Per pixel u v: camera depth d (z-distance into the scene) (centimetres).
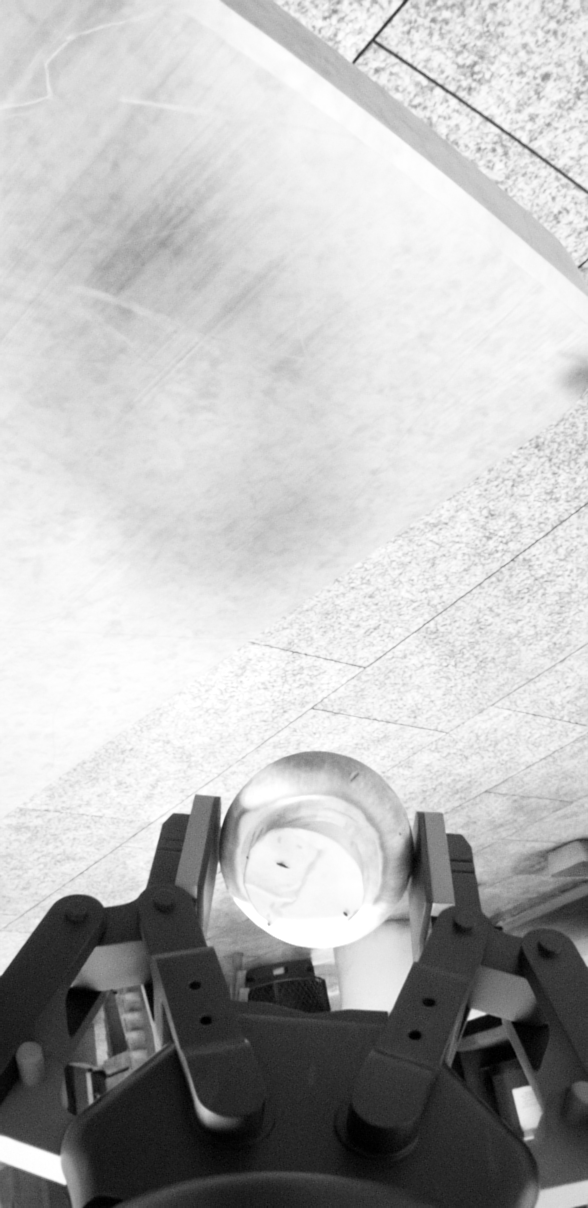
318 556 23.5
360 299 17.0
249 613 25.0
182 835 24.2
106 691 27.2
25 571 21.9
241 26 12.7
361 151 14.5
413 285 16.9
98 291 15.8
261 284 16.3
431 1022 18.0
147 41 12.3
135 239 15.1
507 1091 291.0
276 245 15.7
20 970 19.1
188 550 22.3
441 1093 17.2
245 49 12.8
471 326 18.0
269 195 14.8
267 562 23.3
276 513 21.8
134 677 26.8
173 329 16.8
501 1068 294.6
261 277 16.2
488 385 19.4
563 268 18.1
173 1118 16.4
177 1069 17.4
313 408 19.1
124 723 29.0
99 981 21.1
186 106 13.3
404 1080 16.5
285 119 13.8
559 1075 18.7
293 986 296.4
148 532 21.5
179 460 19.7
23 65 12.3
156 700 28.2
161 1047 19.8
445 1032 17.8
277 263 16.0
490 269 16.9
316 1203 12.4
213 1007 18.1
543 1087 19.4
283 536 22.5
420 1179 15.5
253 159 14.2
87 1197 14.9
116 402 18.1
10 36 11.9
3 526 20.4
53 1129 16.6
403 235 15.9
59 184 14.0
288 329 17.3
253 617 25.3
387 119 14.9
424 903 22.2
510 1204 15.1
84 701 27.4
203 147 13.9
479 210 16.1
